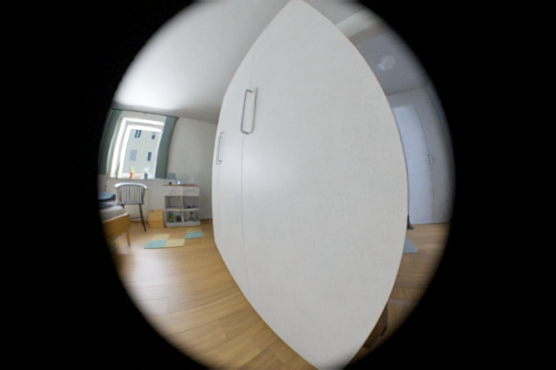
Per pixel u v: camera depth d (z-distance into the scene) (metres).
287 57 0.252
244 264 0.415
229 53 0.845
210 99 1.594
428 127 0.550
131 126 0.871
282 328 0.208
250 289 0.379
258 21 0.508
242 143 0.456
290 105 0.240
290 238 0.224
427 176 0.656
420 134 0.706
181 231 1.324
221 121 1.032
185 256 0.759
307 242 0.190
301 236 0.202
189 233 1.316
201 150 2.207
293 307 0.192
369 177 0.117
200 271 0.634
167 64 0.582
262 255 0.305
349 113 0.136
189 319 0.216
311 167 0.195
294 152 0.228
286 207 0.239
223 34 0.572
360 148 0.127
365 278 0.097
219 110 1.972
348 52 0.111
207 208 2.244
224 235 0.677
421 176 0.753
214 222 1.032
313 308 0.151
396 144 0.084
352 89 0.125
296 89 0.225
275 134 0.280
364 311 0.077
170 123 1.505
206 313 0.297
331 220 0.159
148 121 1.157
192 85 1.141
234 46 0.765
